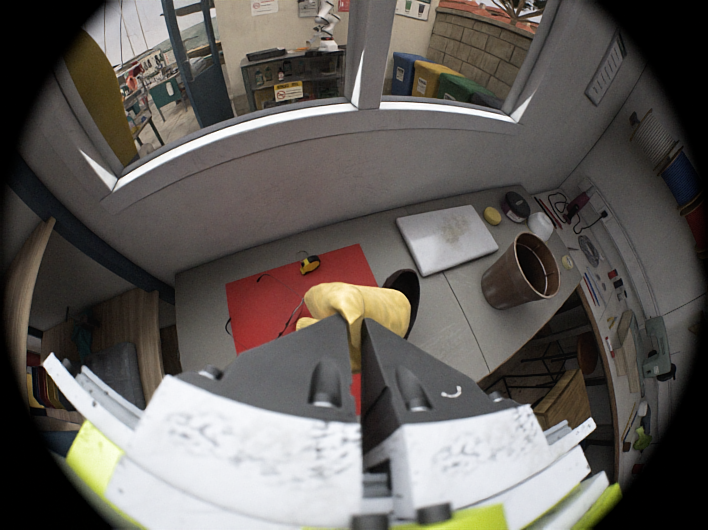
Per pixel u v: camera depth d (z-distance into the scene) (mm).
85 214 173
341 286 114
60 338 239
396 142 372
